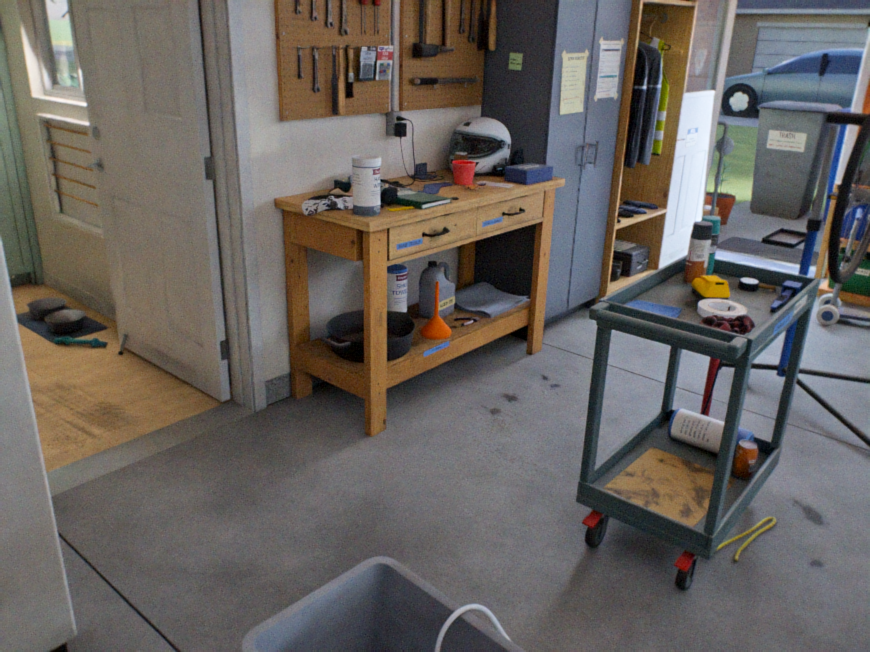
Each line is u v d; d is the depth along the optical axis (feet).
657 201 15.696
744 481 7.999
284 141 9.620
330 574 7.345
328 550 7.683
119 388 10.972
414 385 11.324
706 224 7.705
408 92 10.970
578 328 13.719
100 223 12.814
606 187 13.634
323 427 10.055
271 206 9.733
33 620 5.778
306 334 10.577
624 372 11.968
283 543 7.768
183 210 9.920
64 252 14.239
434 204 9.541
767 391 11.456
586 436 7.421
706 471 8.141
